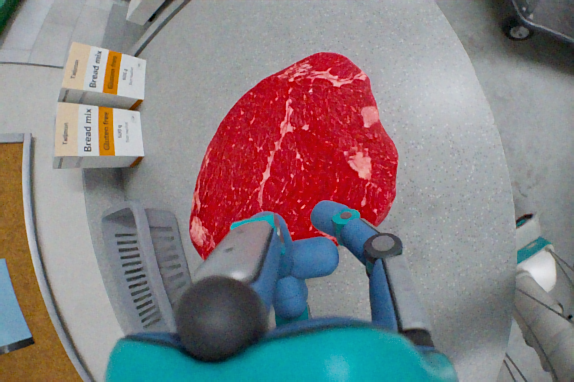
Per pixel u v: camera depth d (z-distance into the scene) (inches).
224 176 9.29
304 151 7.57
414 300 2.17
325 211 4.51
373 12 6.61
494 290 5.50
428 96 6.27
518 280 21.14
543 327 11.19
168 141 12.01
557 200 23.71
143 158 13.53
